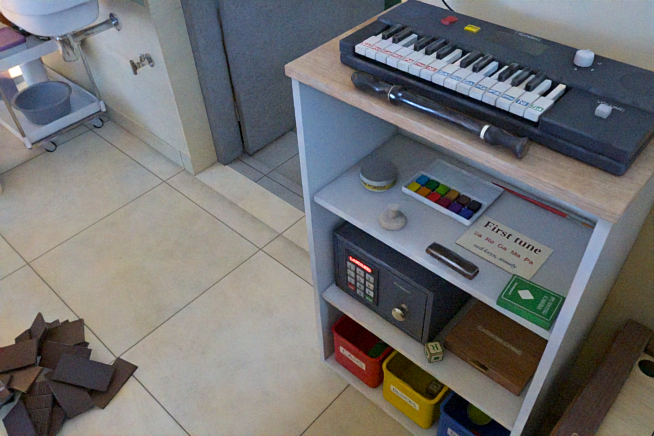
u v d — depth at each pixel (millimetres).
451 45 863
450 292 1202
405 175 1191
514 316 927
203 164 2342
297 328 1757
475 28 899
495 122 784
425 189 1135
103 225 2137
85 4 1743
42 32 1734
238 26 2040
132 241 2068
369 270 1230
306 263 1953
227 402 1583
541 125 735
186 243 2049
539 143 755
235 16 2009
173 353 1708
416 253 1028
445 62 844
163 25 1904
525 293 927
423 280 1147
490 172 1178
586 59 795
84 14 1759
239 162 2388
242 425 1532
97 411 1579
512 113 776
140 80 2198
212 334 1753
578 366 1351
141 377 1653
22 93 2528
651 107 725
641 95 745
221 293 1871
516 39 872
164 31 1917
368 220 1096
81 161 2440
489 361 1191
